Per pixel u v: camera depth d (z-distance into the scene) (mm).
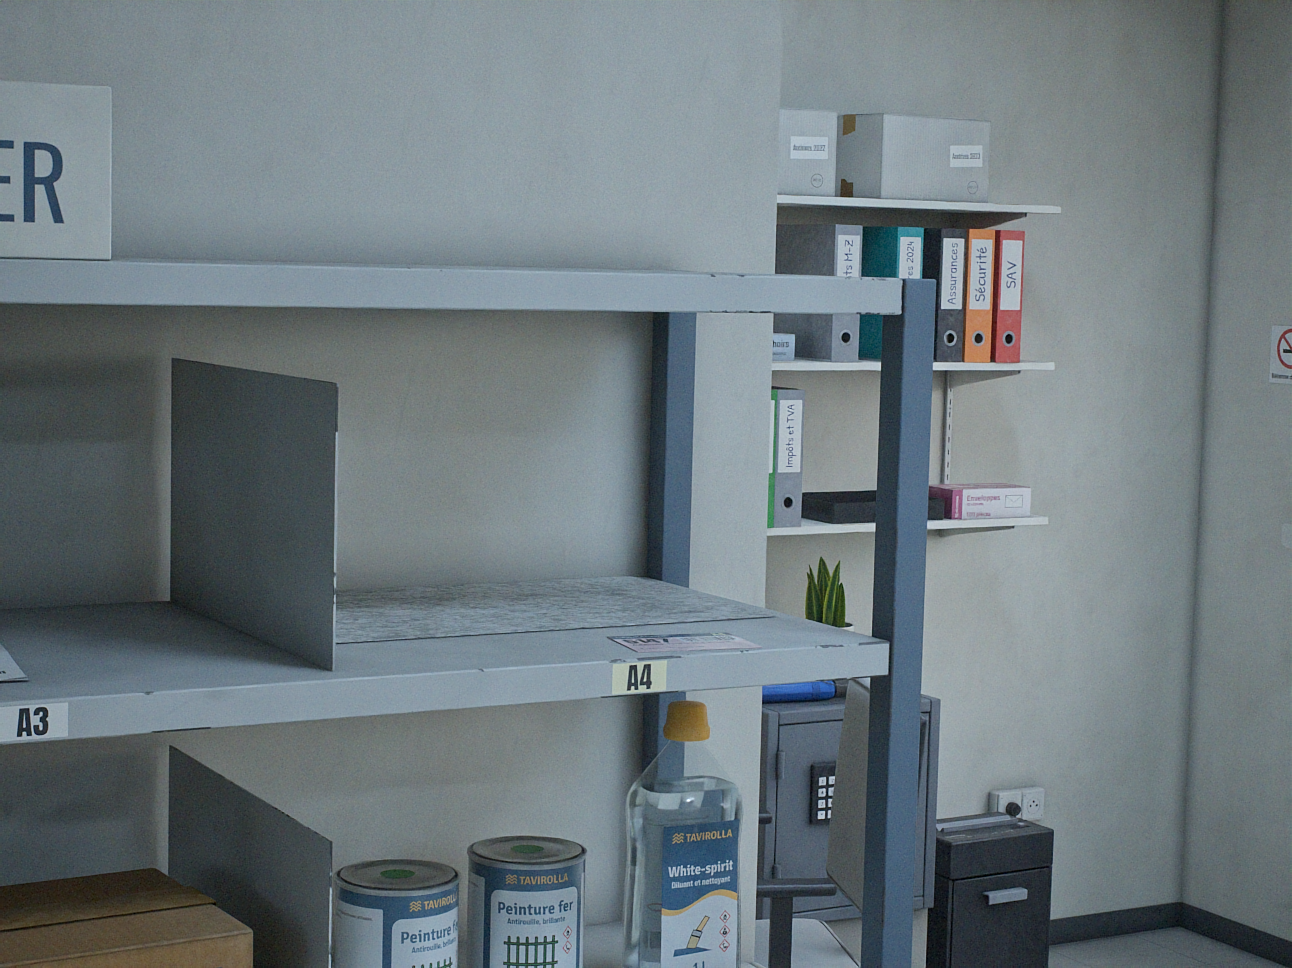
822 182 5483
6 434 1898
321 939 1683
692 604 2006
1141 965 6252
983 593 6192
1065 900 6426
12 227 1491
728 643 1811
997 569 6207
